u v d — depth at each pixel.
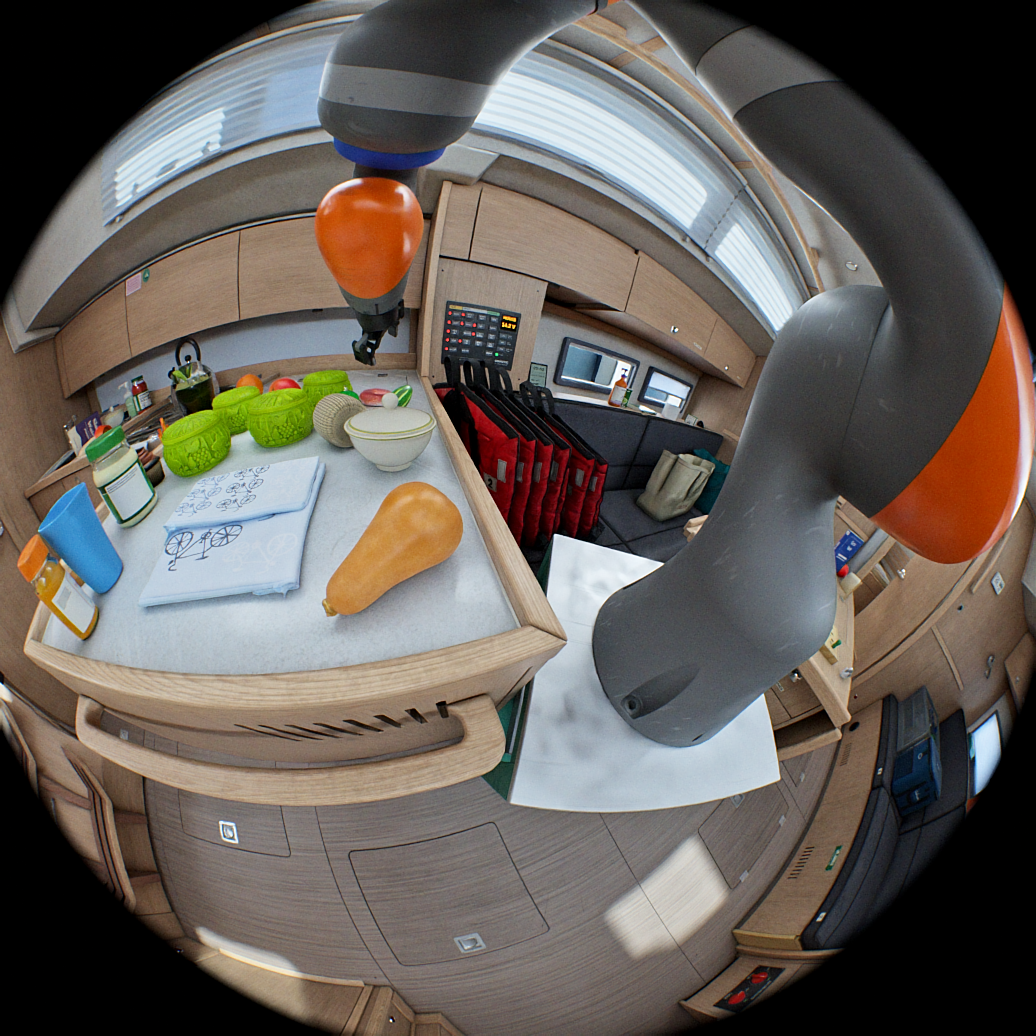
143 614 0.077
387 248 0.168
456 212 0.421
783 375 0.109
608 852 0.387
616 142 0.214
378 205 0.120
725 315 0.878
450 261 0.529
